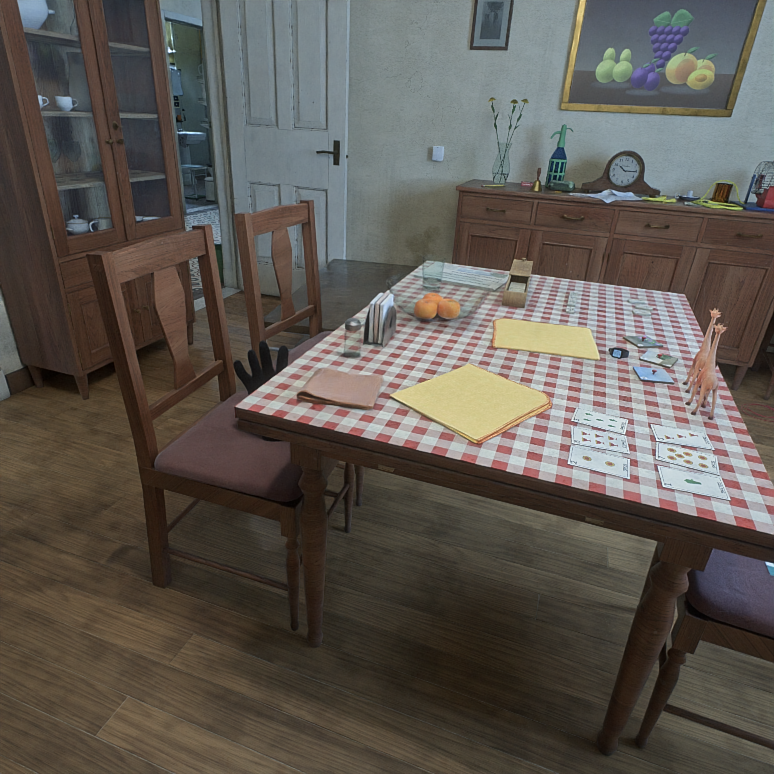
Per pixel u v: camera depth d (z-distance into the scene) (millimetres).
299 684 1349
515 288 1719
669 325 1559
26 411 2441
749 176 2969
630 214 2817
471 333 1424
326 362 1215
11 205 2198
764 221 2637
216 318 1604
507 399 1084
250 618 1515
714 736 1288
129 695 1305
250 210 3862
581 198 2847
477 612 1571
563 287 1865
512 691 1361
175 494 1976
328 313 2474
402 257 3817
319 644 1442
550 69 3077
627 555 1811
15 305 2430
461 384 1135
